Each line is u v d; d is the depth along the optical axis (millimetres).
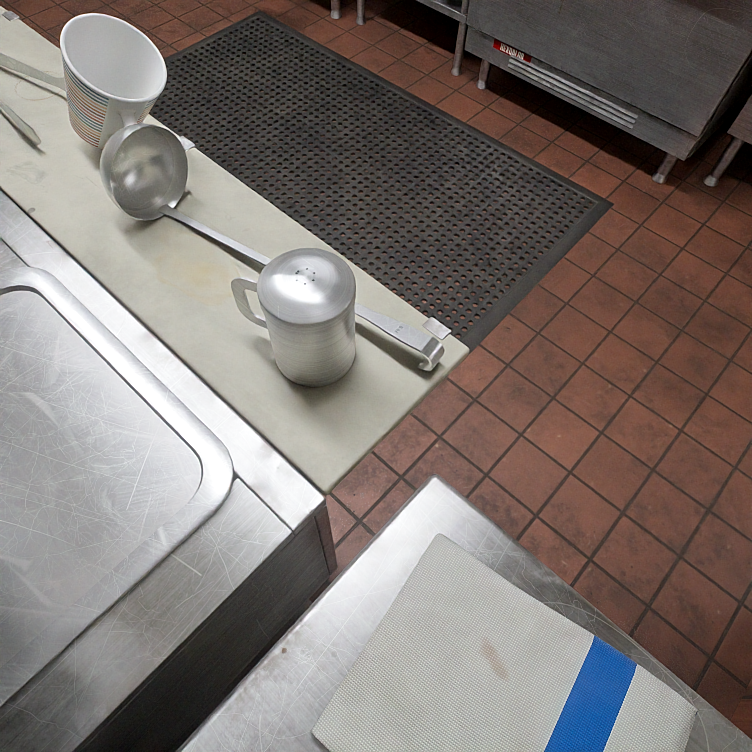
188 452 431
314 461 430
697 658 1178
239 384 463
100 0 2464
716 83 1546
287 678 355
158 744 499
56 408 448
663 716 332
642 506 1345
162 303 504
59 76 675
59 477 419
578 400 1489
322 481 422
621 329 1611
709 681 1157
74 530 399
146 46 549
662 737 327
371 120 2061
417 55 2298
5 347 476
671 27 1535
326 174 1907
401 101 2124
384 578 387
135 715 387
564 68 1819
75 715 343
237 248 525
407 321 500
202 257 533
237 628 455
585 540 1300
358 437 441
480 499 1345
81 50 541
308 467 428
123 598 377
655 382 1523
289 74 2210
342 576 388
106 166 488
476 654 348
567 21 1717
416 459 1394
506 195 1873
